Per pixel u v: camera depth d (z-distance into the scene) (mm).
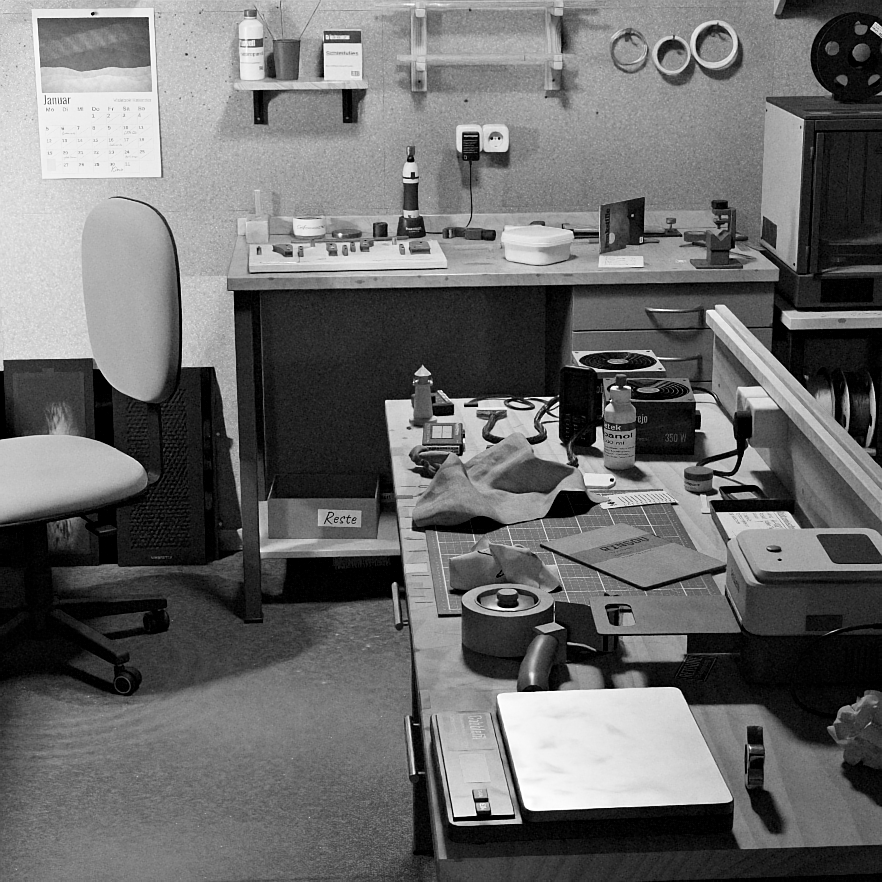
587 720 1923
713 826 1758
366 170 4844
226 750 3906
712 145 4878
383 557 4971
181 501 4968
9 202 4814
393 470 2905
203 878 3399
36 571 4307
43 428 4934
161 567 4969
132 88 4748
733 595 2167
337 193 4856
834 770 1905
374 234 4794
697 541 2577
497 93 4808
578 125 4843
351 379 4996
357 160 4835
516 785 1796
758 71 4831
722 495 2756
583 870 1744
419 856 3472
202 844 3520
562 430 3027
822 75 4466
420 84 4763
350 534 4695
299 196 4853
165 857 3473
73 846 3515
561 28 4745
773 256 4644
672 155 4879
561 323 4615
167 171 4815
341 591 4791
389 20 4742
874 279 4420
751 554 2126
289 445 5037
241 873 3415
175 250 4122
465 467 2854
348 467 5064
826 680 2096
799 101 4571
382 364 4990
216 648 4434
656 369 3152
